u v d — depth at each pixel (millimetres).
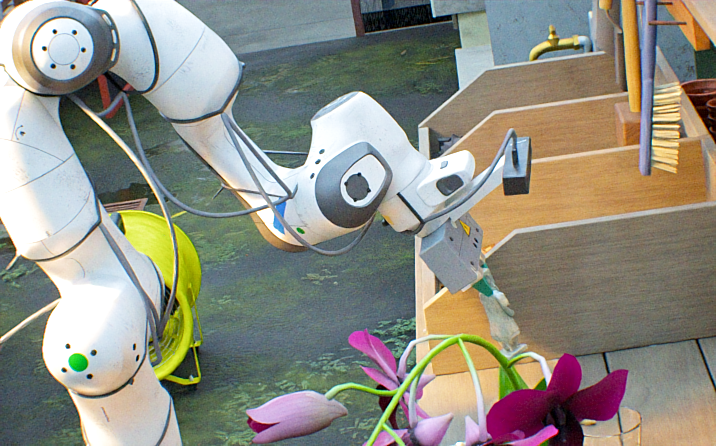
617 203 2625
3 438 4556
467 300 2363
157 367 4609
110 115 7496
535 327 2373
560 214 2633
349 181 2083
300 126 7005
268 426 782
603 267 2342
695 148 2593
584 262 2341
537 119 2894
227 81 2024
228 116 2025
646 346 2380
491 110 3198
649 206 2625
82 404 2028
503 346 2265
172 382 4740
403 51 7925
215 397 4599
